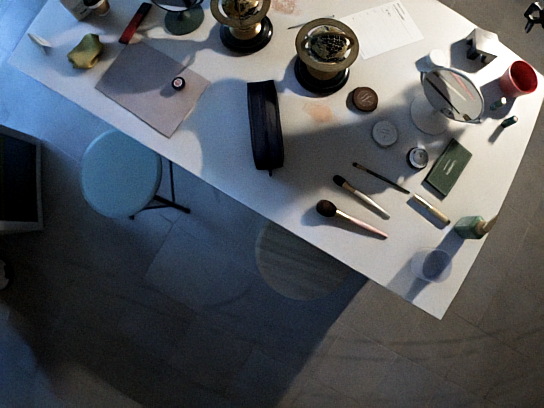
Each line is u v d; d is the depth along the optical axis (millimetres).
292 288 1331
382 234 1018
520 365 1735
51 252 1831
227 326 1793
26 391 1817
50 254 1831
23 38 1084
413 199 1017
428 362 1756
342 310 1778
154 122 1054
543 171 1760
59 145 1846
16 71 1872
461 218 1012
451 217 1023
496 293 1753
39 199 1804
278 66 1050
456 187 1025
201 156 1050
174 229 1813
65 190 1837
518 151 1021
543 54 1776
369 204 1032
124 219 1822
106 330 1810
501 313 1749
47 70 1075
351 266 1029
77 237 1828
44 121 1853
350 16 1048
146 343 1802
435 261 1021
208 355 1791
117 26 1071
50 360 1817
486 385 1739
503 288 1752
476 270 1761
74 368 1811
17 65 1081
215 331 1793
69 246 1828
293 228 1036
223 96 1052
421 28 1041
